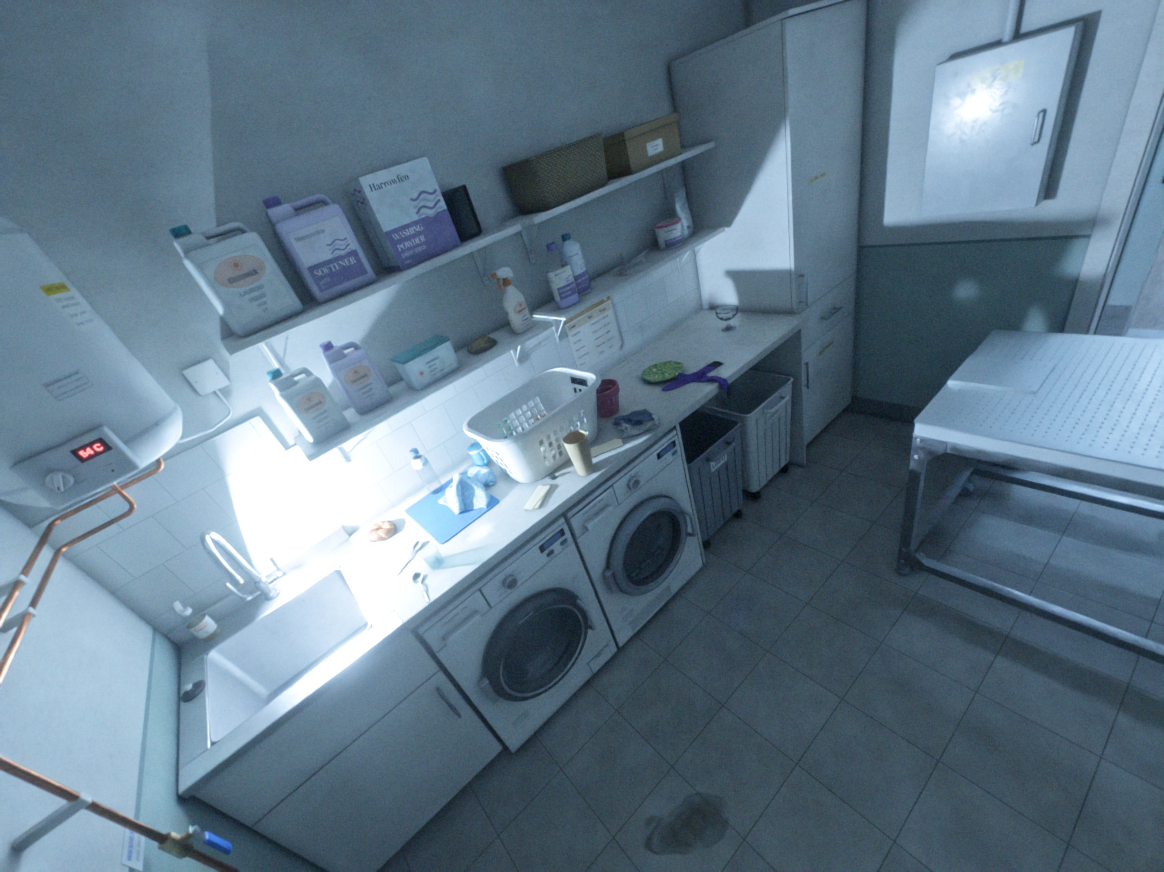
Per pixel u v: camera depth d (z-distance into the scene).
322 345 1.496
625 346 2.444
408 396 1.627
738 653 1.976
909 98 2.031
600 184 1.846
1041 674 1.611
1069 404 1.494
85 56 1.129
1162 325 2.857
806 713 1.722
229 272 1.260
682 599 2.271
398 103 1.540
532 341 2.098
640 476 1.864
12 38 1.060
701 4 2.133
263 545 1.671
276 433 1.601
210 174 1.319
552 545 1.679
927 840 1.367
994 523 2.118
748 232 2.259
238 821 1.286
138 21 1.163
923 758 1.521
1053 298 2.035
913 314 2.475
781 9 2.194
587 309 2.228
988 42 1.781
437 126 1.628
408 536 1.729
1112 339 1.683
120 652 1.306
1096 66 1.630
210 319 1.410
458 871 1.639
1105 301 2.023
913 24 1.902
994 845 1.321
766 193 2.096
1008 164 1.847
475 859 1.653
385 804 1.564
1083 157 1.761
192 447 1.469
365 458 1.800
